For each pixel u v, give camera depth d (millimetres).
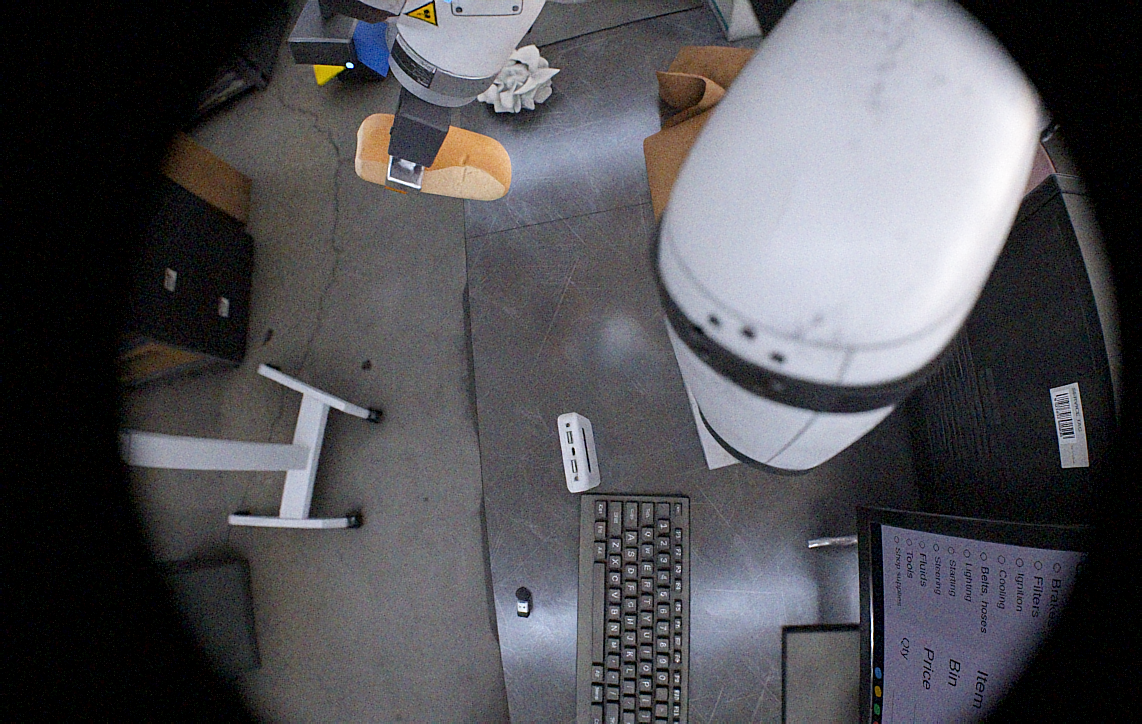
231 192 1847
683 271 101
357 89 2018
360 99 2000
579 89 663
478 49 237
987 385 367
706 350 112
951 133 71
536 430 568
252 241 1871
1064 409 276
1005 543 268
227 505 1672
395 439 1641
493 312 606
